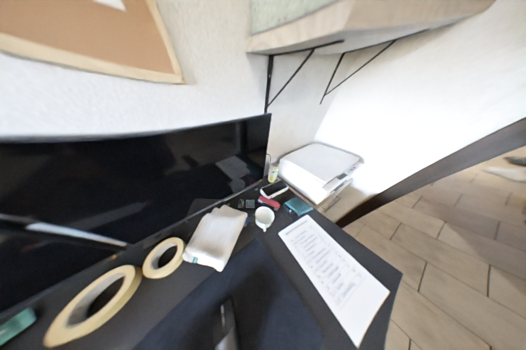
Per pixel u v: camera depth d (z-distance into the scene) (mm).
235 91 424
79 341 373
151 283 425
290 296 397
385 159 762
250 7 350
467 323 972
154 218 347
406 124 671
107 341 366
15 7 232
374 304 409
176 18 291
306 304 391
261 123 369
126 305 399
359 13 216
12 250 248
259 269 440
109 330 376
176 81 320
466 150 607
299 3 259
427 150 664
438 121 623
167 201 337
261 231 544
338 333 366
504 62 538
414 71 622
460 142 615
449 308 1002
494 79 550
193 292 402
